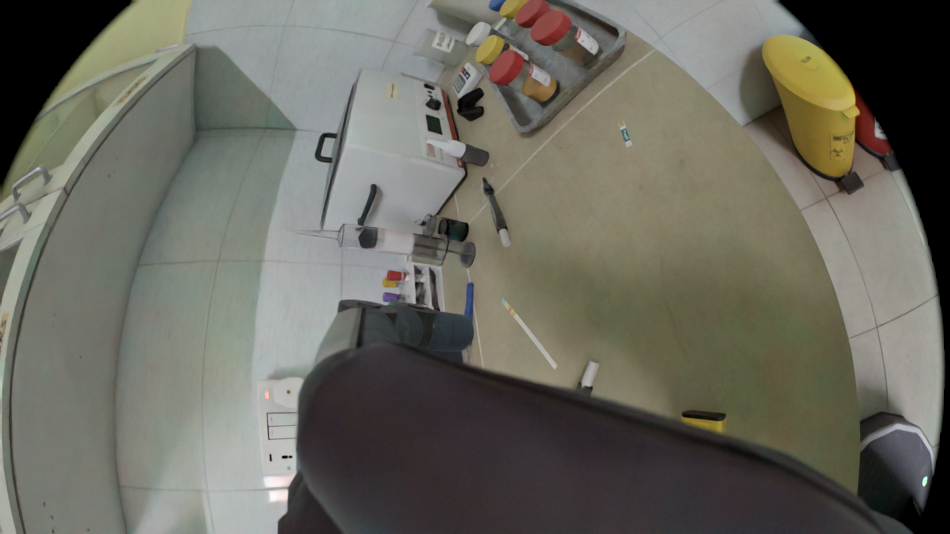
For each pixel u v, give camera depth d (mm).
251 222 470
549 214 267
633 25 272
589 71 166
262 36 252
